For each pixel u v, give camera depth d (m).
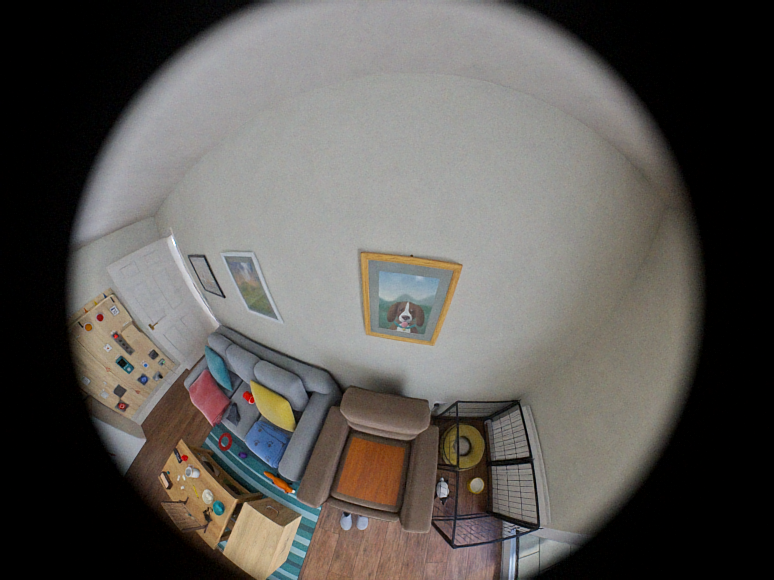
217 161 0.358
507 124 0.209
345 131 0.306
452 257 0.469
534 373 0.738
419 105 0.238
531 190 0.289
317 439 0.819
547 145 0.198
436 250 0.468
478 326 0.603
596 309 0.393
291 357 1.233
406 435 0.764
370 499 0.522
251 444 0.662
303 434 0.787
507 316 0.544
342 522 0.475
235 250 0.643
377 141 0.316
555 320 0.493
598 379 0.351
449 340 0.683
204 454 0.518
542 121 0.163
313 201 0.446
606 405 0.245
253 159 0.364
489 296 0.514
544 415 0.633
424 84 0.196
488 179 0.314
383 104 0.249
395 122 0.277
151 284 0.764
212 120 0.169
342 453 0.807
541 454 0.466
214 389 0.881
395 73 0.185
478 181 0.325
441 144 0.292
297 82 0.175
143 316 0.652
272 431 0.822
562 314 0.467
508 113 0.189
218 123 0.198
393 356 0.839
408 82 0.199
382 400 0.732
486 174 0.308
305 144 0.334
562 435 0.417
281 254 0.596
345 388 1.359
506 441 0.813
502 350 0.660
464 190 0.350
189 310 1.370
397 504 0.497
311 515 0.491
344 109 0.264
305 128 0.302
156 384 0.697
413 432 0.664
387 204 0.418
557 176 0.234
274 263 0.634
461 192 0.355
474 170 0.311
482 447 0.943
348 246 0.520
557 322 0.495
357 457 0.771
